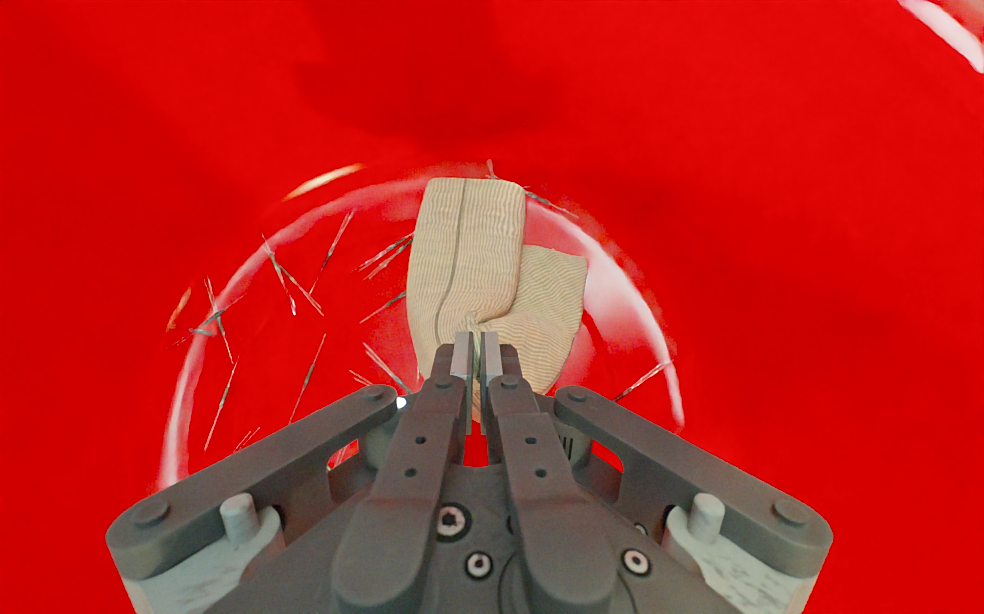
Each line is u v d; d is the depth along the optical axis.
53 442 0.178
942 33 0.087
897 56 0.093
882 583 0.112
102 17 0.140
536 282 0.213
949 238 0.097
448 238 0.214
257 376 0.222
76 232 0.174
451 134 0.222
